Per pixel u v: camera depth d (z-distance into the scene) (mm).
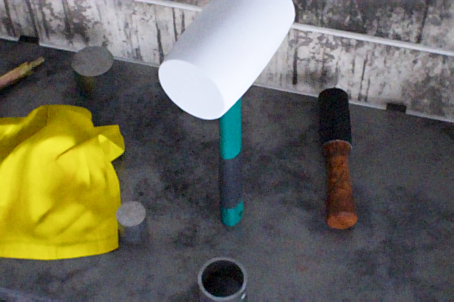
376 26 1224
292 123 1302
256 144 1279
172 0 1288
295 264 1158
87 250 1174
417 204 1212
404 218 1198
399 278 1143
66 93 1345
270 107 1321
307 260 1162
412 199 1217
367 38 1246
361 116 1307
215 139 1286
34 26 1416
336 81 1333
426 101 1316
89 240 1183
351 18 1225
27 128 1254
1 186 1204
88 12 1356
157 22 1334
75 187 1236
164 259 1167
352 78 1319
